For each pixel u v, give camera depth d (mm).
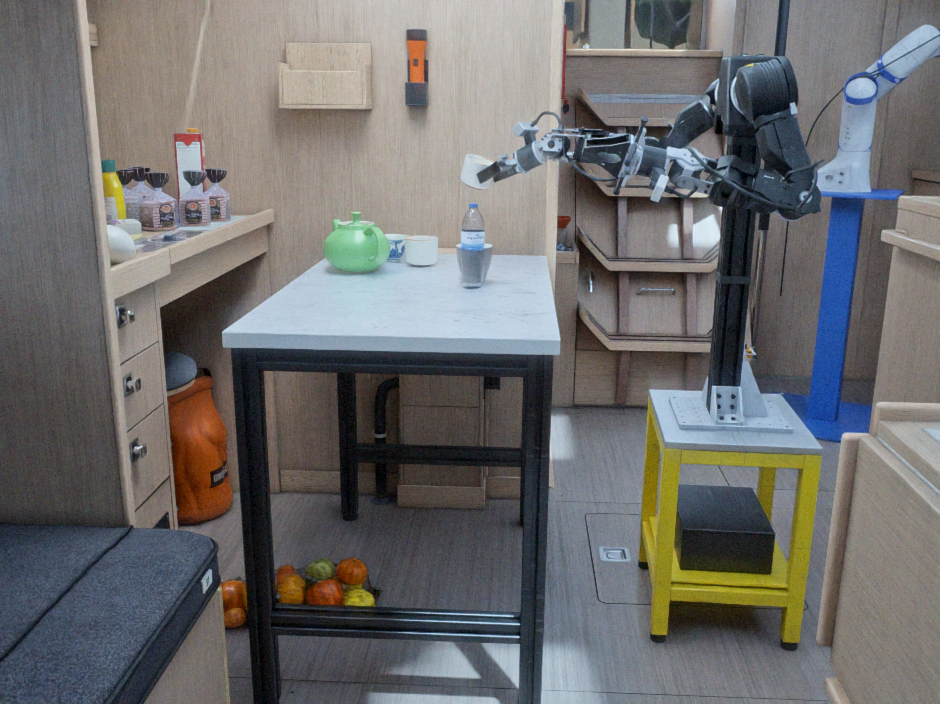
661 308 3509
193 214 2192
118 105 2440
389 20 2349
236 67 2399
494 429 2632
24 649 1119
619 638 1966
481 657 1891
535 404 1508
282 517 2536
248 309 2553
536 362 1488
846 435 1228
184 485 2452
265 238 2490
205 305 2556
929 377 2194
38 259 1378
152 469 1747
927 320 2212
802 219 3773
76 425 1447
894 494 1102
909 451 1115
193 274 1944
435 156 2435
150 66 2409
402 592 2146
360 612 1657
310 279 1976
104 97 2437
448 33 2350
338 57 2370
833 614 1293
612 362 3472
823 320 3290
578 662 1878
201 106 2430
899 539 1085
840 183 3144
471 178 2139
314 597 1964
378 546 2373
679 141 1977
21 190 1351
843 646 1258
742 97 1656
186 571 1346
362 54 2365
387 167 2449
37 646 1122
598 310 3515
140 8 2371
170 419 2399
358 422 2648
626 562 2303
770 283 3850
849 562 1244
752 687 1801
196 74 2409
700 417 1946
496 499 2675
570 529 2484
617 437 3202
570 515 2571
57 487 1478
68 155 1333
